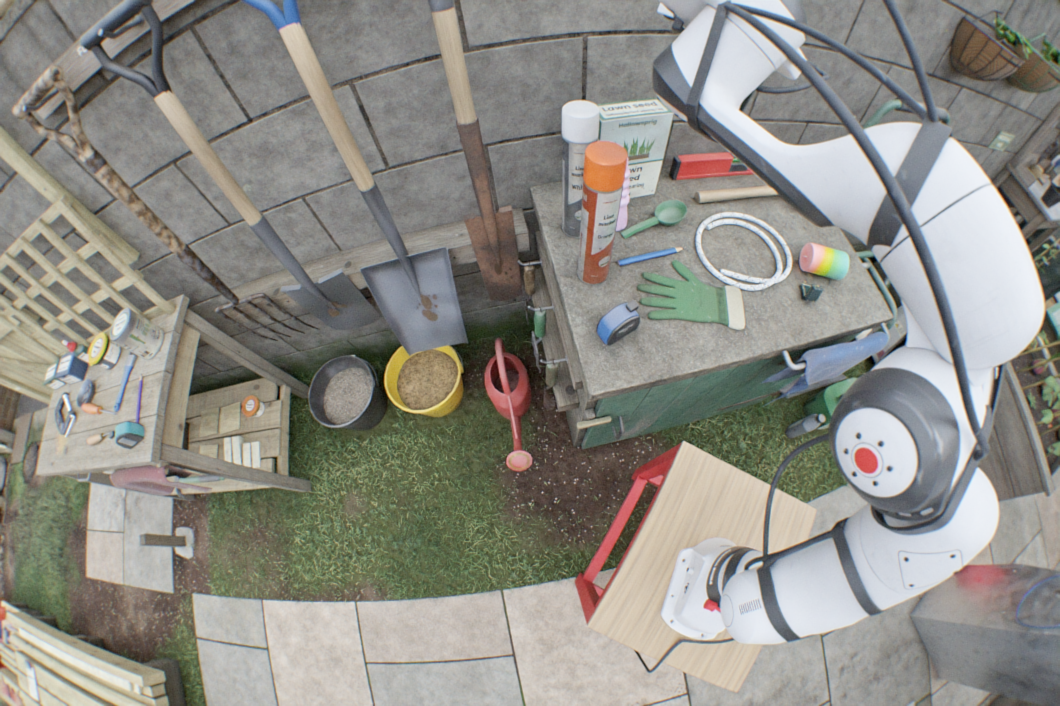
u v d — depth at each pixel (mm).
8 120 268
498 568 1200
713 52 257
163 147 520
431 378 1354
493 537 1253
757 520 697
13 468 1517
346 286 936
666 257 763
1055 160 630
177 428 788
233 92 495
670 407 975
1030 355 847
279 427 1298
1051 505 816
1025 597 440
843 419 215
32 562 1170
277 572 1228
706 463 764
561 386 953
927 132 139
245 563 1244
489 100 660
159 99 373
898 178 161
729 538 691
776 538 674
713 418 1341
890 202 171
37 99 250
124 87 379
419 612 1151
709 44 257
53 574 1167
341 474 1376
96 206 547
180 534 1293
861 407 198
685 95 299
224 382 1470
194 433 1298
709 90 285
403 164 763
